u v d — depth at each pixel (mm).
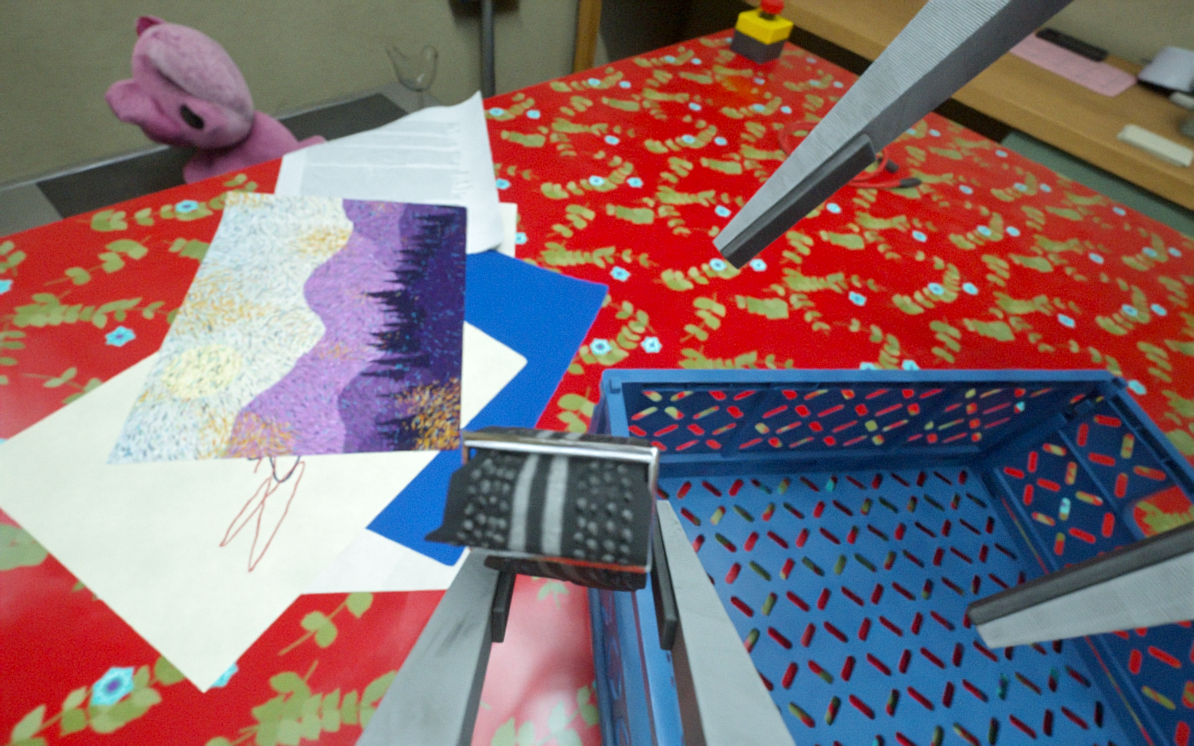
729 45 908
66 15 808
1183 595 59
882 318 521
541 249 504
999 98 931
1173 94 1061
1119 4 1175
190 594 285
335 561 306
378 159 549
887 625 335
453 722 61
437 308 435
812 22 1069
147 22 665
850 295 536
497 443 55
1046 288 600
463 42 1318
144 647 268
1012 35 85
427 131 594
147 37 631
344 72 1157
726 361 453
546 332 440
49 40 811
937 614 344
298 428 351
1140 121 963
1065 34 1205
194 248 437
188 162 852
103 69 875
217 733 252
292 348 389
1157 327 587
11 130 842
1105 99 1009
